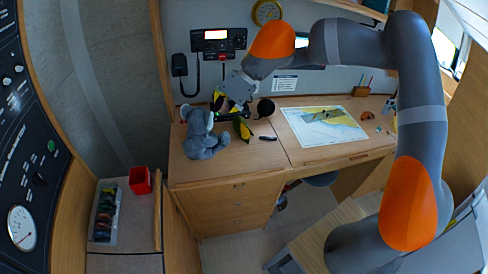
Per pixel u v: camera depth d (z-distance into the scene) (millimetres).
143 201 456
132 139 1160
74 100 679
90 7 541
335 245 538
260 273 1045
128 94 933
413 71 270
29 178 196
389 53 345
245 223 1070
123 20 657
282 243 1200
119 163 1155
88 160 777
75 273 245
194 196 709
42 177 225
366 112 927
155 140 1220
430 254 663
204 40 721
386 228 288
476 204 447
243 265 1081
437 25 925
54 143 299
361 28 369
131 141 1169
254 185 752
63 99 588
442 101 247
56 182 288
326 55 430
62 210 287
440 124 246
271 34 489
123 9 621
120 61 791
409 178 272
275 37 486
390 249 356
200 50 748
